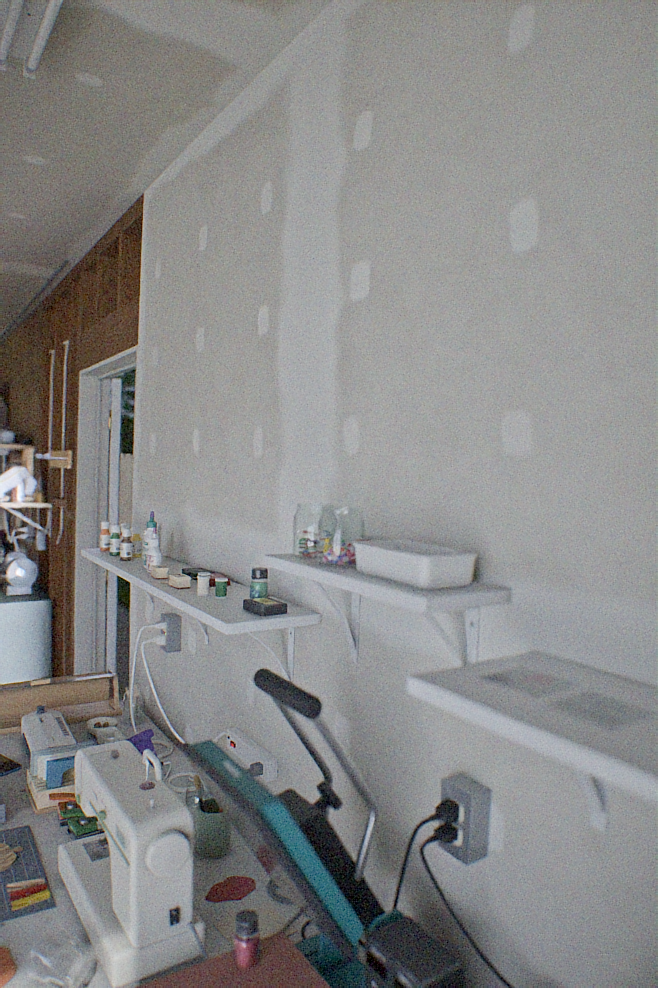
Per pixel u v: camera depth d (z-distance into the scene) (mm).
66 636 3525
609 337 843
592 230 863
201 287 1972
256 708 1652
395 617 1199
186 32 1510
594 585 859
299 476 1485
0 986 1035
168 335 2204
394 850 1194
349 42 1336
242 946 991
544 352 929
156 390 2298
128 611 7125
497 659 882
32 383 4438
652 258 792
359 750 1288
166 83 1728
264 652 1618
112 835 1131
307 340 1461
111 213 2680
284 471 1541
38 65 1646
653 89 786
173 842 1061
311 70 1459
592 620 860
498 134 999
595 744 604
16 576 3782
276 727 1566
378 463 1246
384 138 1236
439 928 1091
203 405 1947
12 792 1689
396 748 1193
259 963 1008
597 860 845
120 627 6418
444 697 747
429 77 1131
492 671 827
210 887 1342
